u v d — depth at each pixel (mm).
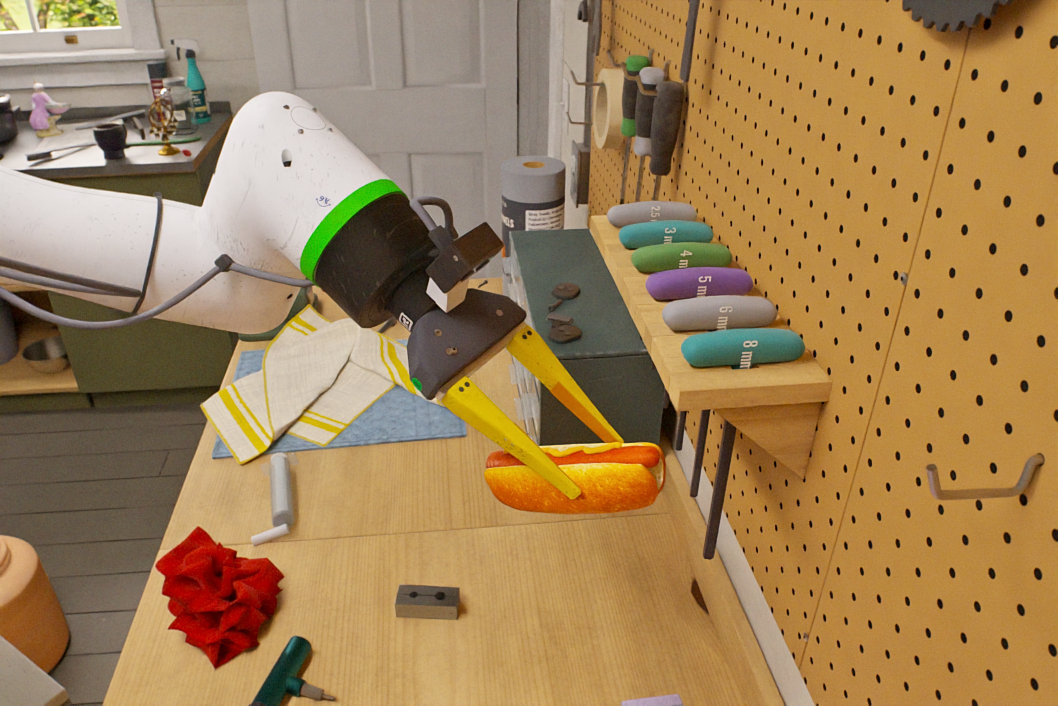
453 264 565
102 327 617
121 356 2710
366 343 1363
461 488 1103
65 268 626
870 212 517
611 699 818
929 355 461
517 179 1448
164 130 2414
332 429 1209
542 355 644
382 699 815
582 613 915
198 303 678
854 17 520
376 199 607
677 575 966
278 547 1002
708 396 575
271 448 1170
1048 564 372
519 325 658
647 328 650
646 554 997
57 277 560
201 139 2577
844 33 535
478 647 873
